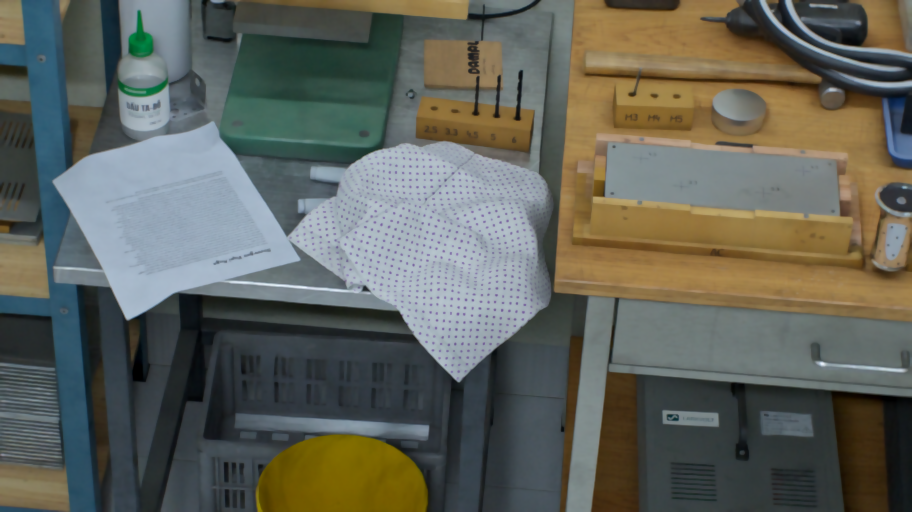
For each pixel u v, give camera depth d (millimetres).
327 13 2812
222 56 3051
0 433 3306
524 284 2726
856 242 2601
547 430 3585
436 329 2703
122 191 2834
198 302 3464
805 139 2758
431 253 2756
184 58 2993
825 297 2548
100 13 3225
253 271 2734
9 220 3081
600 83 2823
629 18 2929
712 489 3083
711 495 3186
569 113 2776
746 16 2878
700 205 2570
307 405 3556
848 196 2590
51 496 3300
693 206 2571
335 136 2886
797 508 3064
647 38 2898
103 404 3442
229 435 3530
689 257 2588
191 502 3440
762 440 3156
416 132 2933
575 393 3359
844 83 2778
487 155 2920
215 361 3419
